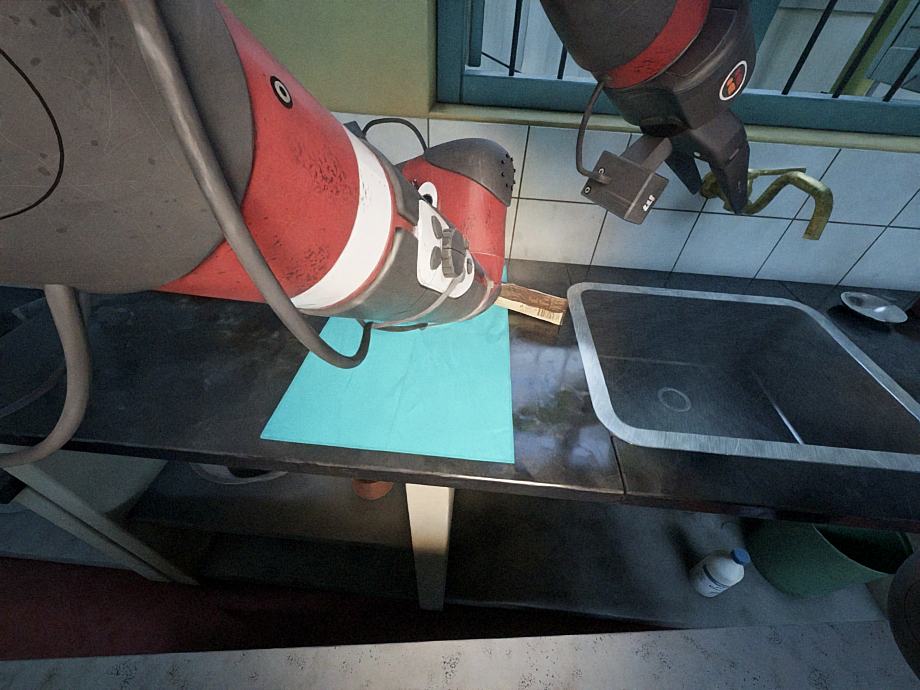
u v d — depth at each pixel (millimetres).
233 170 91
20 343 617
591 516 1233
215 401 547
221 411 534
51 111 62
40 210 69
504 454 503
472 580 1077
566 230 854
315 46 671
